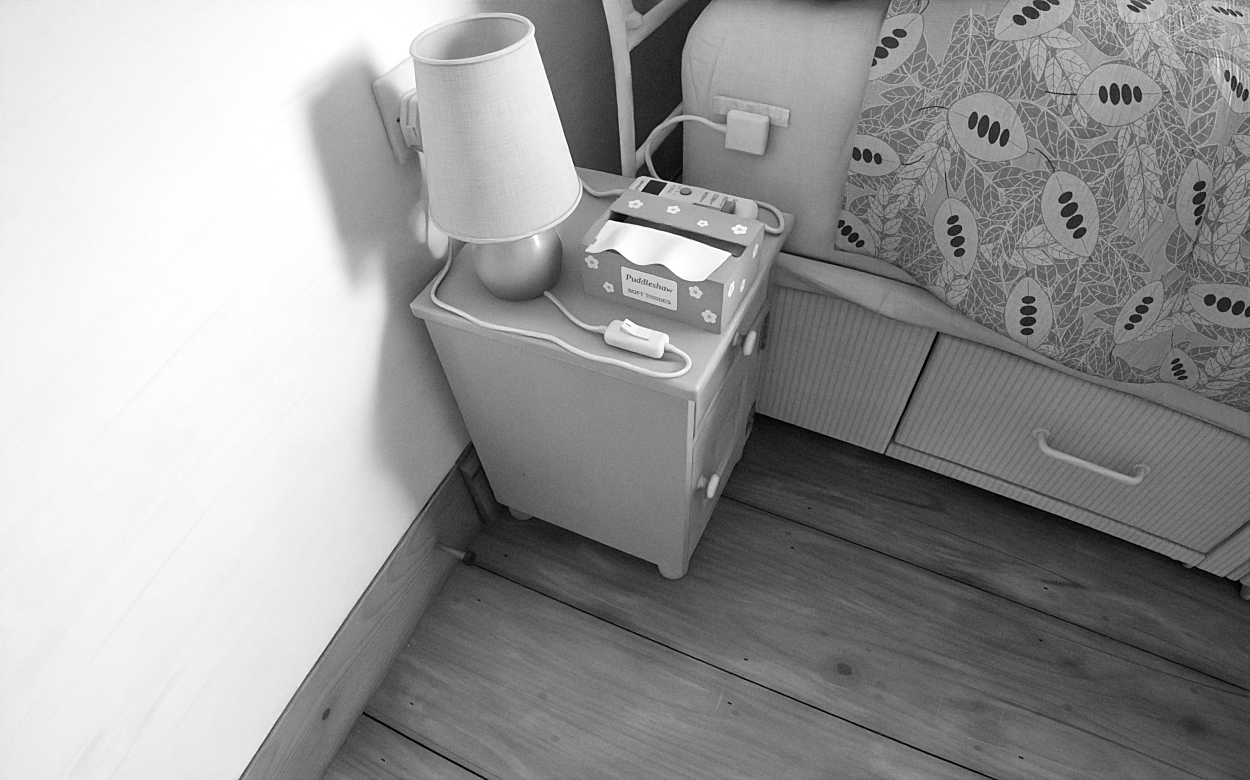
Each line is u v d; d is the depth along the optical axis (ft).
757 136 2.298
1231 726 2.815
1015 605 3.209
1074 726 2.886
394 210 2.159
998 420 2.932
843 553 3.404
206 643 2.058
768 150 2.385
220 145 1.493
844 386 3.200
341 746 3.004
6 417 1.251
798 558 3.402
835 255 2.637
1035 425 2.854
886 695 3.020
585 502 3.019
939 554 3.374
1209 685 2.927
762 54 2.129
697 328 2.146
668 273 2.016
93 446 1.482
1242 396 2.091
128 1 1.125
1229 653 2.999
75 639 1.591
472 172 1.753
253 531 2.101
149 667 1.862
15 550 1.364
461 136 1.677
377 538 2.769
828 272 2.670
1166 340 2.049
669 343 2.116
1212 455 2.509
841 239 2.458
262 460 2.034
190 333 1.633
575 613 3.301
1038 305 2.077
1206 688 2.921
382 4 1.741
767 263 2.311
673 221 2.120
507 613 3.317
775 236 2.380
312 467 2.260
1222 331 1.907
